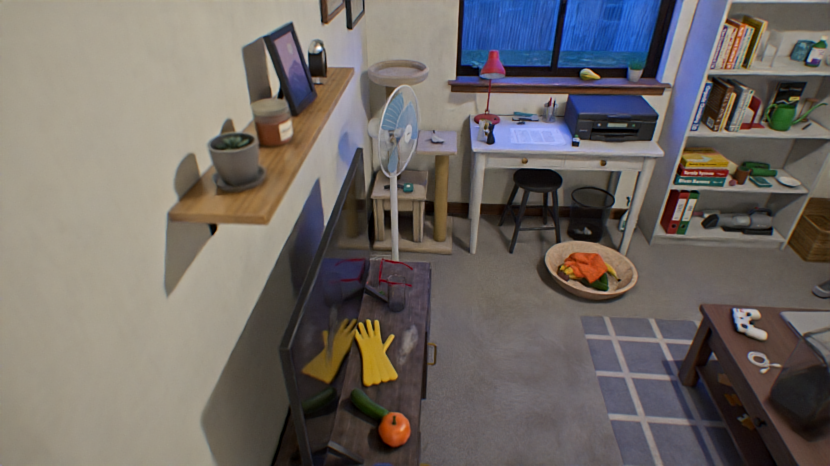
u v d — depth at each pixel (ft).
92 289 2.270
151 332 2.748
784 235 9.894
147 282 2.693
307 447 3.854
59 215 2.059
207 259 3.372
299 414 3.627
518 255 10.048
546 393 7.246
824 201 10.279
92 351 2.285
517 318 8.546
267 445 4.728
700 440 6.562
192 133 3.110
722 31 7.990
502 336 8.201
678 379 7.393
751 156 9.952
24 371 1.914
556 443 6.580
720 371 6.941
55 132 2.021
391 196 7.932
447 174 9.471
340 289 4.852
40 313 1.980
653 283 9.256
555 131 9.254
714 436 6.607
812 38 8.683
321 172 6.400
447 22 9.219
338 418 5.103
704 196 10.528
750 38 8.032
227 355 3.751
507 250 10.196
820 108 9.066
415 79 8.539
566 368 7.623
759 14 8.559
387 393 5.351
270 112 3.423
